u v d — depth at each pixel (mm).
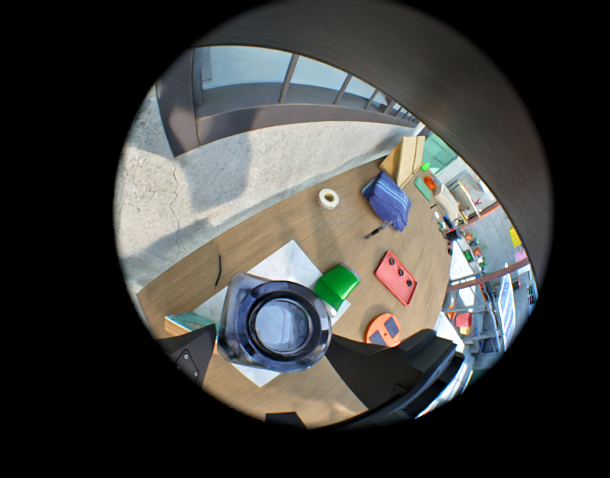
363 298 318
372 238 425
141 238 89
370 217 464
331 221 394
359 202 477
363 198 496
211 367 97
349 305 296
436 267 496
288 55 146
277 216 335
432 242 564
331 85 210
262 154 223
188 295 158
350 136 389
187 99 63
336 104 239
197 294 171
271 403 96
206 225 235
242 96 141
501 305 729
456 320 1402
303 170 377
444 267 524
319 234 360
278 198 404
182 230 179
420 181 818
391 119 460
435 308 388
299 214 364
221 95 126
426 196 752
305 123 232
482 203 2025
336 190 460
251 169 232
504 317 682
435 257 524
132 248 71
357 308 299
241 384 104
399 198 485
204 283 190
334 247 359
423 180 874
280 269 279
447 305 1524
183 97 57
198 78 70
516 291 1392
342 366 56
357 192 498
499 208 1733
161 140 66
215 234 284
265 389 118
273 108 160
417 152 778
